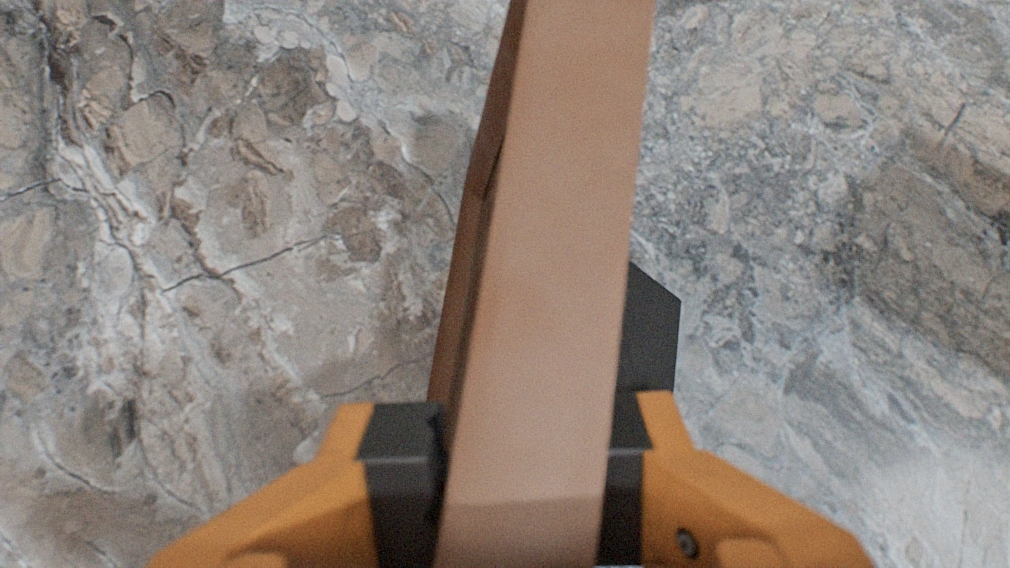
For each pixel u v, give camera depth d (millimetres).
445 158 281
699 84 281
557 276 88
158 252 279
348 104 291
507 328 86
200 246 278
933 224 257
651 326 226
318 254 273
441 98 288
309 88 295
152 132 295
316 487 80
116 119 298
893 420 240
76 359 269
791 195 265
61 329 273
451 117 285
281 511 75
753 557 64
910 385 242
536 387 85
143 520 251
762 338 251
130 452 258
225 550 69
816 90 276
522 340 86
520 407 84
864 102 273
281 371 262
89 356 269
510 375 84
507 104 191
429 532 89
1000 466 233
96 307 275
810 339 249
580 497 82
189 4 311
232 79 299
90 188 290
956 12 280
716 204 266
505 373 84
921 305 250
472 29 296
